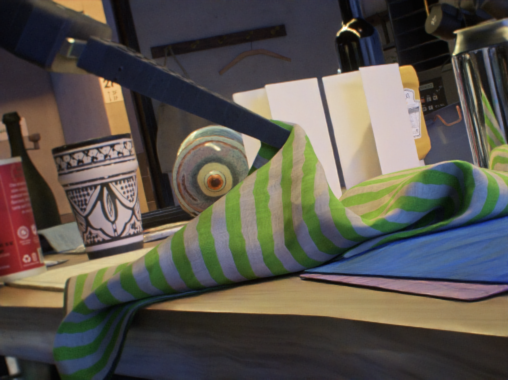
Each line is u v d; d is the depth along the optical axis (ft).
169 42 24.788
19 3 2.760
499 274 1.883
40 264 4.672
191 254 2.725
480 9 10.512
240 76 25.295
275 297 2.344
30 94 32.218
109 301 2.770
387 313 1.822
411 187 2.623
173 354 2.639
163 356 2.690
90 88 30.108
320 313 2.014
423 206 2.635
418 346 1.676
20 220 4.624
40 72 32.332
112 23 36.821
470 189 2.615
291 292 2.371
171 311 2.583
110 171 5.126
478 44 3.040
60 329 2.796
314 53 25.897
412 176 2.665
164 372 2.711
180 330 2.545
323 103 25.927
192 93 2.875
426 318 1.696
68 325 2.803
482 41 3.037
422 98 23.191
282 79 25.620
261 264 2.692
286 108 5.651
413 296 1.946
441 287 1.929
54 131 32.404
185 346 2.547
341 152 5.946
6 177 4.606
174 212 7.503
